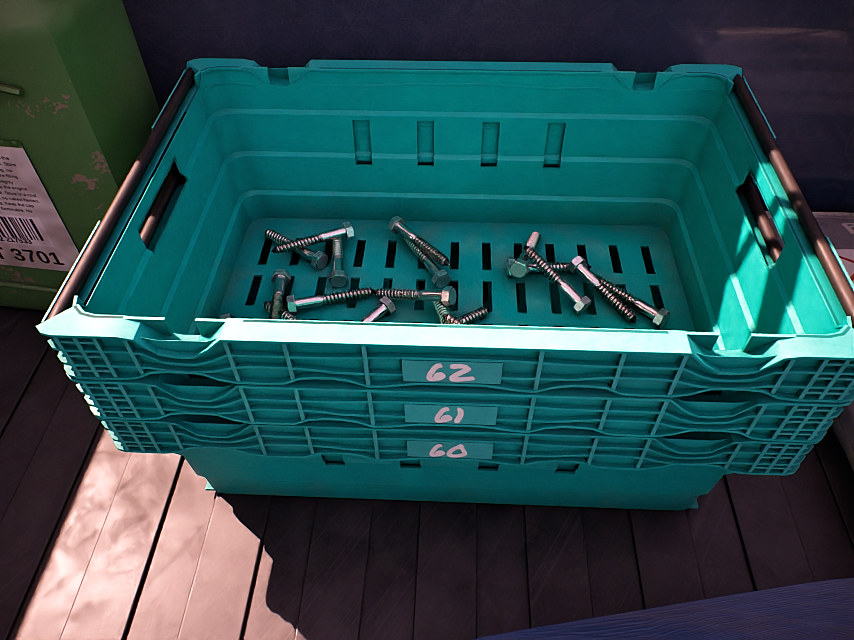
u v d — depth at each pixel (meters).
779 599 0.604
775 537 0.688
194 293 0.693
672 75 0.710
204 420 0.575
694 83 0.715
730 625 0.589
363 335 0.472
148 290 0.602
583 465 0.622
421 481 0.671
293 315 0.731
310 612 0.644
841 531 0.695
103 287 0.536
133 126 0.747
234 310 0.750
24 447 0.773
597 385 0.491
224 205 0.776
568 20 0.811
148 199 0.611
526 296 0.759
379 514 0.714
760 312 0.598
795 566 0.668
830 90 0.862
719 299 0.675
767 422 0.521
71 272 0.525
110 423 0.560
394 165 0.796
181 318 0.662
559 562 0.673
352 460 0.635
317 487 0.702
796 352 0.459
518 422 0.537
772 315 0.576
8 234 0.795
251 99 0.752
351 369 0.495
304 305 0.738
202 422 0.573
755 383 0.485
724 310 0.662
